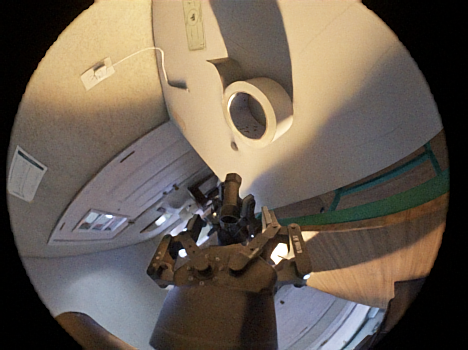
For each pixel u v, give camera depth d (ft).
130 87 1.068
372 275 0.279
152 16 0.414
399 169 0.848
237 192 0.683
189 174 4.958
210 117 0.983
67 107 0.500
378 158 0.244
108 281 2.715
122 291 2.977
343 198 2.705
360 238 0.332
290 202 0.844
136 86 1.122
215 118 0.939
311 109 0.381
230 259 0.317
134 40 0.572
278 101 0.390
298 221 0.854
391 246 0.179
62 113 0.475
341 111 0.289
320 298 3.135
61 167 0.810
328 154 0.432
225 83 0.478
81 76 0.417
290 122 0.477
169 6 0.271
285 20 0.176
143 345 1.182
